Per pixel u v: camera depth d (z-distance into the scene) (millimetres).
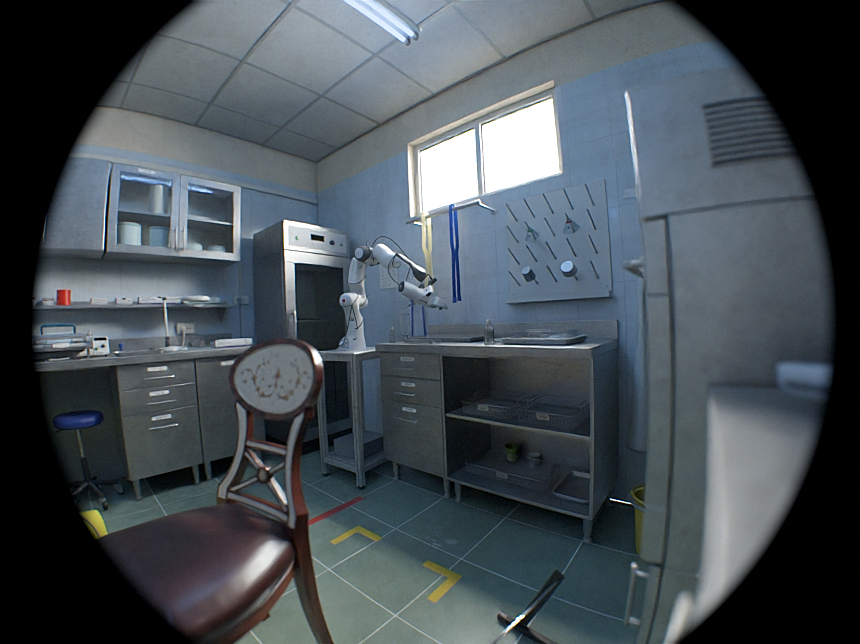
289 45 1886
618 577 1223
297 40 1854
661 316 647
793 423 334
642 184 654
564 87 1909
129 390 1844
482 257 2311
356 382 2109
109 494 1875
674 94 601
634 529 1525
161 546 693
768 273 527
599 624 1006
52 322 1866
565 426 1525
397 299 2832
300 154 3317
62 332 1921
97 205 1855
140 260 2294
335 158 3319
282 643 971
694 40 1441
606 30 1725
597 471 1450
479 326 2321
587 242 1872
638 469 1740
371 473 2352
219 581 631
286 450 943
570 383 1934
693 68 1474
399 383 2110
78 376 1995
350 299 2250
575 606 1106
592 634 968
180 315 2547
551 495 1626
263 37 1785
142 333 2336
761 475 238
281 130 2848
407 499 1980
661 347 648
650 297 659
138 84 1928
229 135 2818
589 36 1790
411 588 1260
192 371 2130
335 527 1699
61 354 1667
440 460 1924
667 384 642
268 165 3122
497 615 1076
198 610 551
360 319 2339
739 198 549
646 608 652
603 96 1776
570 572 1290
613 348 1699
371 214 3000
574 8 1670
